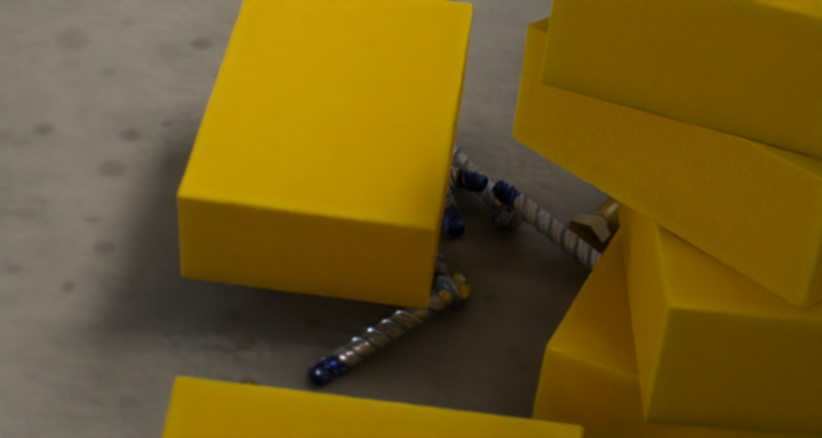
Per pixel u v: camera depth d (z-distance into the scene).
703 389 0.577
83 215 0.767
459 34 0.744
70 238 0.754
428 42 0.738
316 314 0.725
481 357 0.710
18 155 0.798
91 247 0.751
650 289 0.602
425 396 0.691
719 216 0.582
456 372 0.703
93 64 0.857
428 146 0.686
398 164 0.676
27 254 0.745
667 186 0.597
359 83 0.711
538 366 0.708
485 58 0.878
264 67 0.712
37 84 0.841
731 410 0.582
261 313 0.724
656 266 0.593
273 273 0.678
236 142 0.675
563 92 0.623
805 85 0.547
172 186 0.786
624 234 0.685
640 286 0.626
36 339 0.705
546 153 0.639
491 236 0.770
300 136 0.682
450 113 0.704
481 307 0.734
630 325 0.637
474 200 0.789
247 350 0.706
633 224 0.662
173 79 0.850
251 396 0.562
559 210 0.787
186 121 0.824
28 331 0.708
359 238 0.659
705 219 0.588
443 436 0.559
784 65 0.547
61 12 0.891
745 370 0.573
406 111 0.701
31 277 0.734
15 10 0.890
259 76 0.707
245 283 0.684
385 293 0.682
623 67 0.567
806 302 0.565
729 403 0.580
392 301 0.686
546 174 0.807
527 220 0.753
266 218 0.654
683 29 0.553
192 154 0.667
